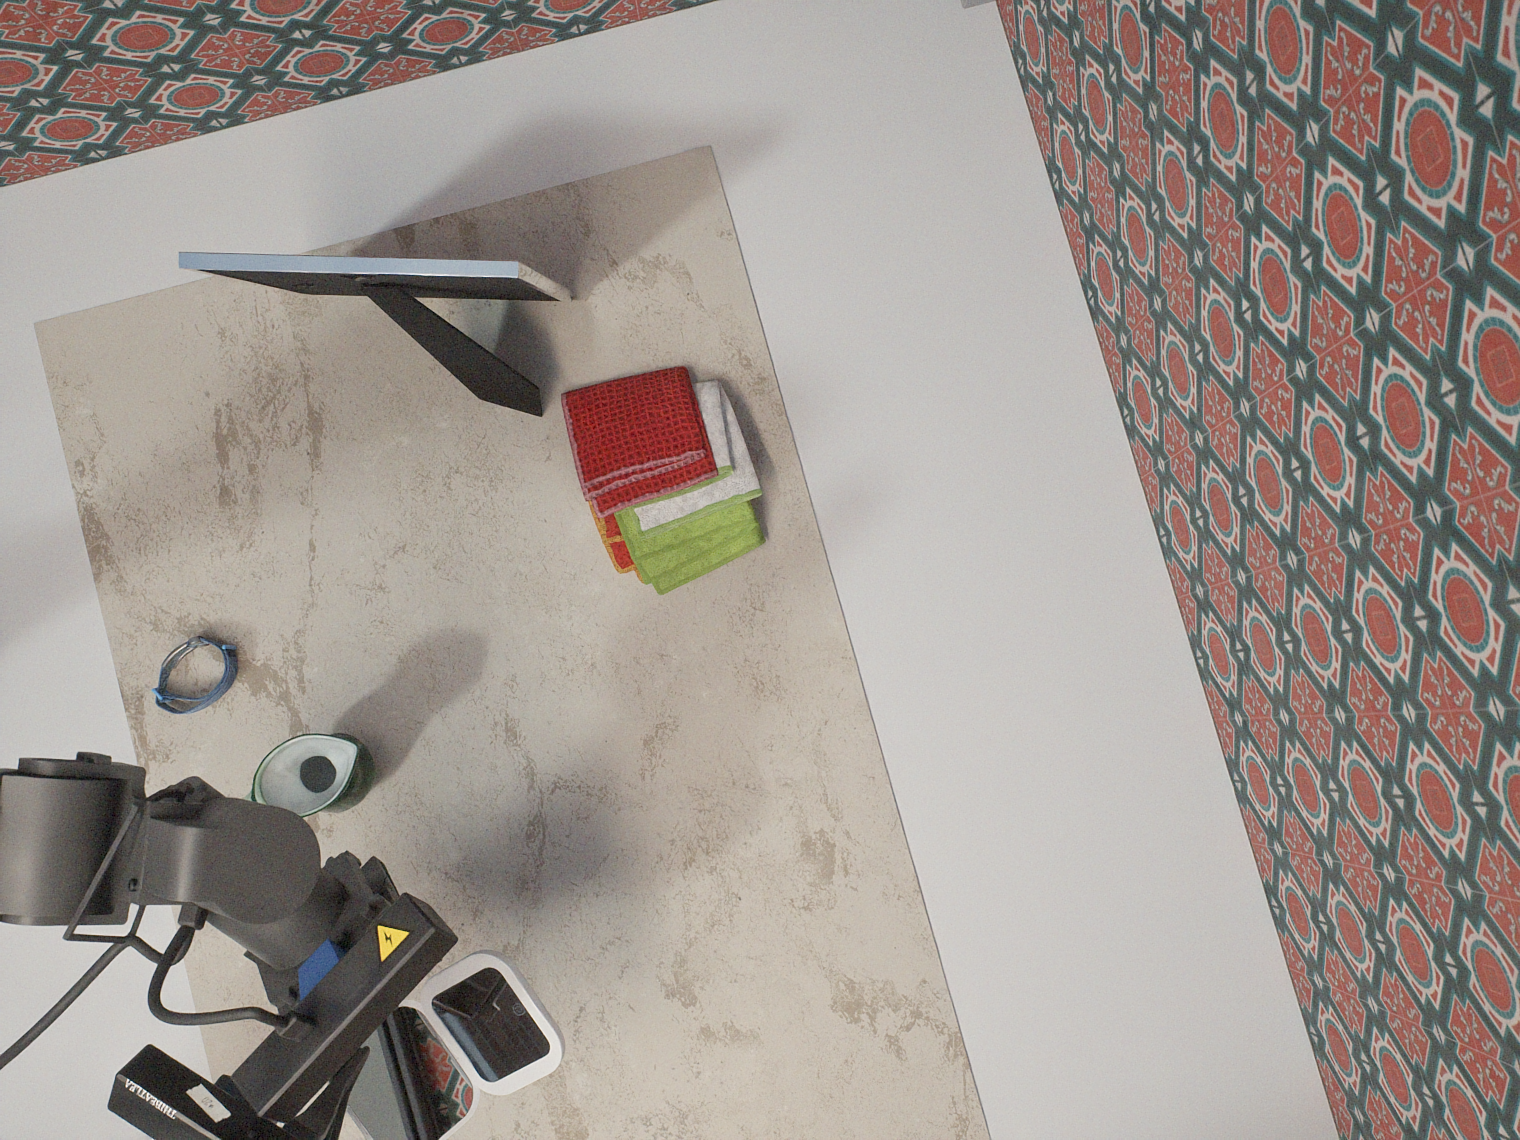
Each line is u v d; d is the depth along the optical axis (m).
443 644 1.152
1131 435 1.162
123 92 1.099
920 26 1.201
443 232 1.182
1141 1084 1.125
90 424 1.167
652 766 1.144
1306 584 0.896
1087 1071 1.126
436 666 1.150
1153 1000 1.131
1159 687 1.153
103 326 1.174
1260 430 0.901
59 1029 1.127
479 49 1.178
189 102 1.138
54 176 1.188
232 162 1.189
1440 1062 0.891
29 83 1.054
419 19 1.110
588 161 1.190
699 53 1.198
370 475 1.164
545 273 1.179
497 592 1.156
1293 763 1.002
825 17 1.202
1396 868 0.878
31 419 1.169
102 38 1.024
